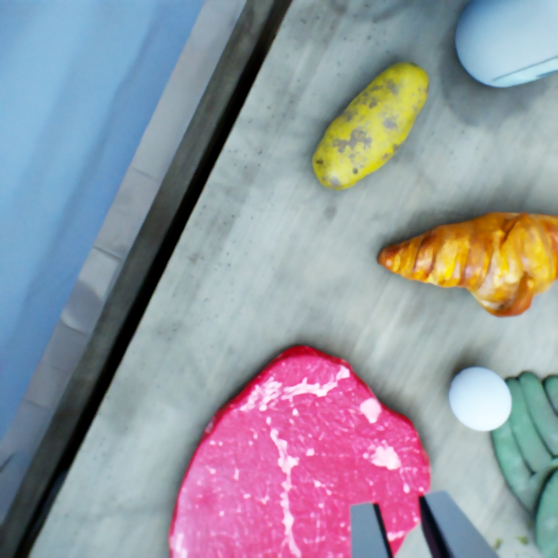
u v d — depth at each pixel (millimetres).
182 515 359
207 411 367
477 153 356
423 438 379
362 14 342
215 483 355
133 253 723
